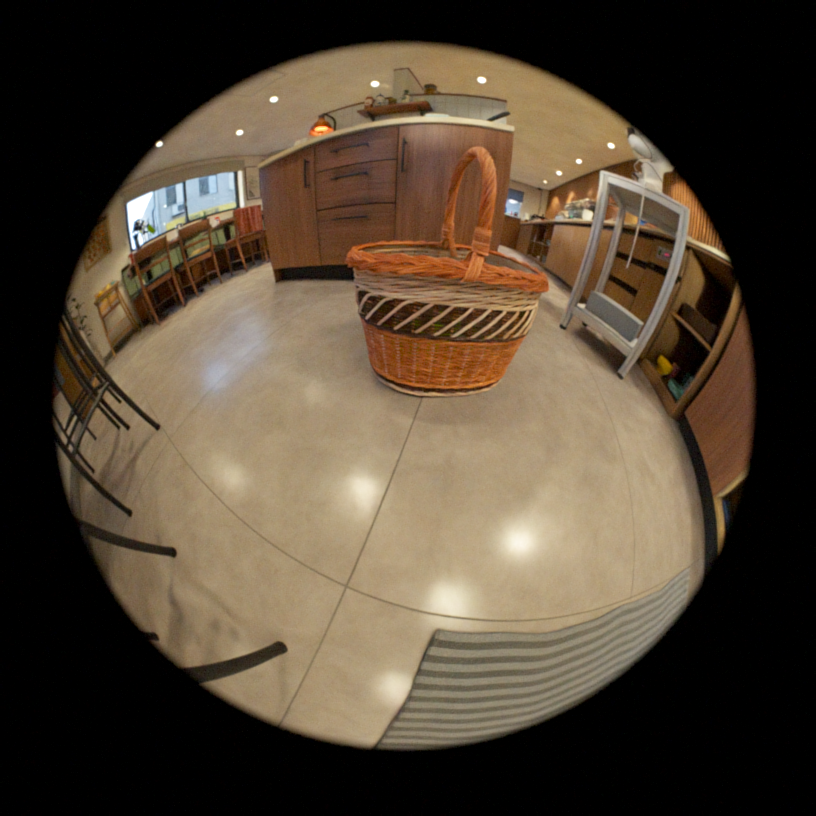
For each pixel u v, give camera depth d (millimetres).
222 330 711
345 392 473
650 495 255
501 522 287
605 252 942
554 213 2879
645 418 446
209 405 419
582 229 1229
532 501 308
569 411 460
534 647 113
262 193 675
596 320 647
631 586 122
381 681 99
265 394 457
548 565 222
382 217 742
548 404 474
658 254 373
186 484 266
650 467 312
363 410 440
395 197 658
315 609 180
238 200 1784
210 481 287
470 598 204
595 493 299
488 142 357
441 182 560
